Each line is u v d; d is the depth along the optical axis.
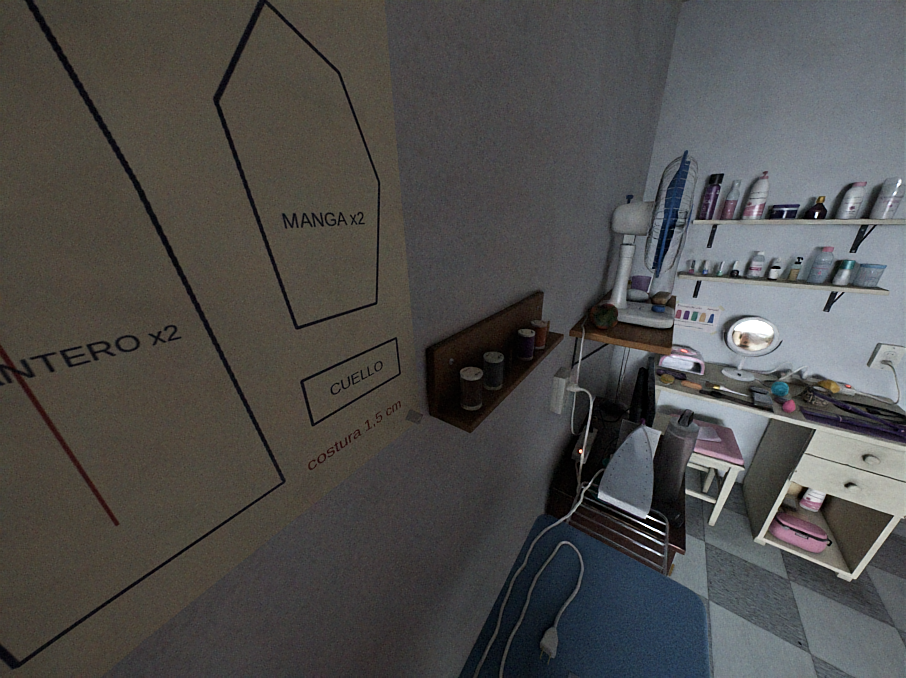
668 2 1.122
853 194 1.221
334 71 0.197
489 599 0.757
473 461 0.506
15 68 0.107
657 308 0.917
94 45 0.120
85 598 0.150
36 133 0.113
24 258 0.117
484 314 0.434
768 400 1.327
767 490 1.493
